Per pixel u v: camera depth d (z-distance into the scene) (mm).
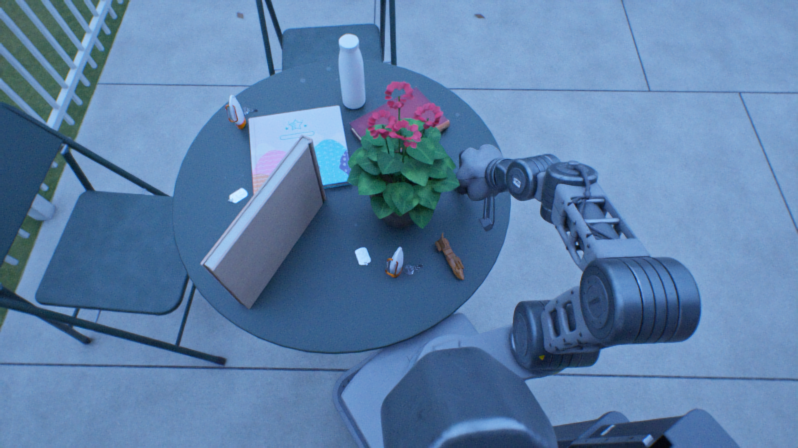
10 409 1500
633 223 1797
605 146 1961
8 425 1479
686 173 1899
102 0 2160
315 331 891
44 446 1451
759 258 1730
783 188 1866
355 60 1003
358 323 898
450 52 2208
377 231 986
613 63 2173
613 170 1906
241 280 822
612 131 1996
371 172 810
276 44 2234
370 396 877
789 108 2050
